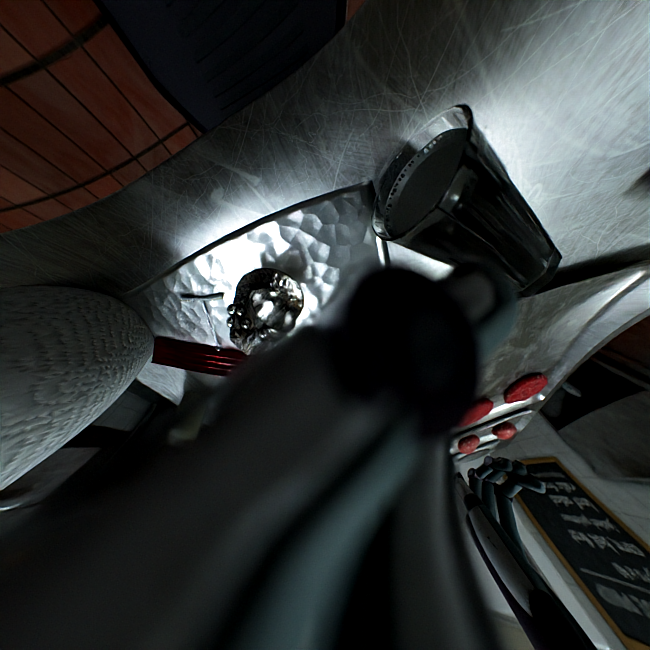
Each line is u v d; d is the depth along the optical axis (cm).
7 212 85.2
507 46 10.4
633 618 136.9
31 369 13.3
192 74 47.0
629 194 15.8
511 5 9.9
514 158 13.3
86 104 66.4
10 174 77.9
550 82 11.4
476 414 39.1
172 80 47.6
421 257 18.8
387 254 18.4
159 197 13.3
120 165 74.3
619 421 134.1
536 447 185.0
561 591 110.4
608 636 135.7
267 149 12.4
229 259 17.5
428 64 10.3
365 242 17.6
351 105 11.0
